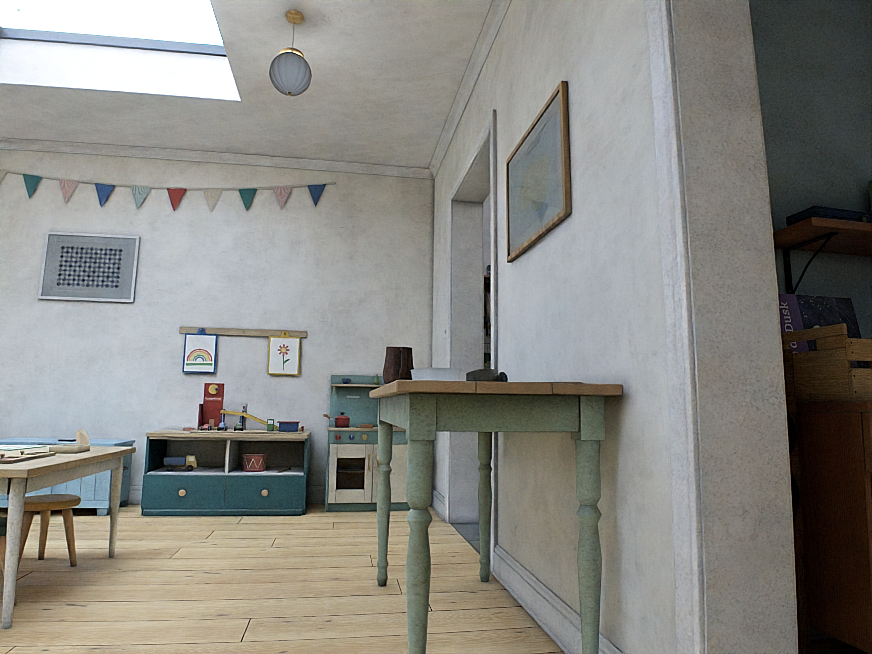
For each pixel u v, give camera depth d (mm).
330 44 2869
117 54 3324
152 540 2771
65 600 1882
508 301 2346
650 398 1242
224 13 2628
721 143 1166
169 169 4107
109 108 3496
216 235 4100
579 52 1693
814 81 1956
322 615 1840
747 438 1078
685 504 1070
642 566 1240
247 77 3167
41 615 1737
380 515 2185
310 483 3968
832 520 1328
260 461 3611
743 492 1060
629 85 1380
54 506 2213
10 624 1626
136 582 2113
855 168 1932
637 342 1307
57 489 3280
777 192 1855
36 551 2478
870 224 1618
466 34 2778
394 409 1658
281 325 4090
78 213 3949
